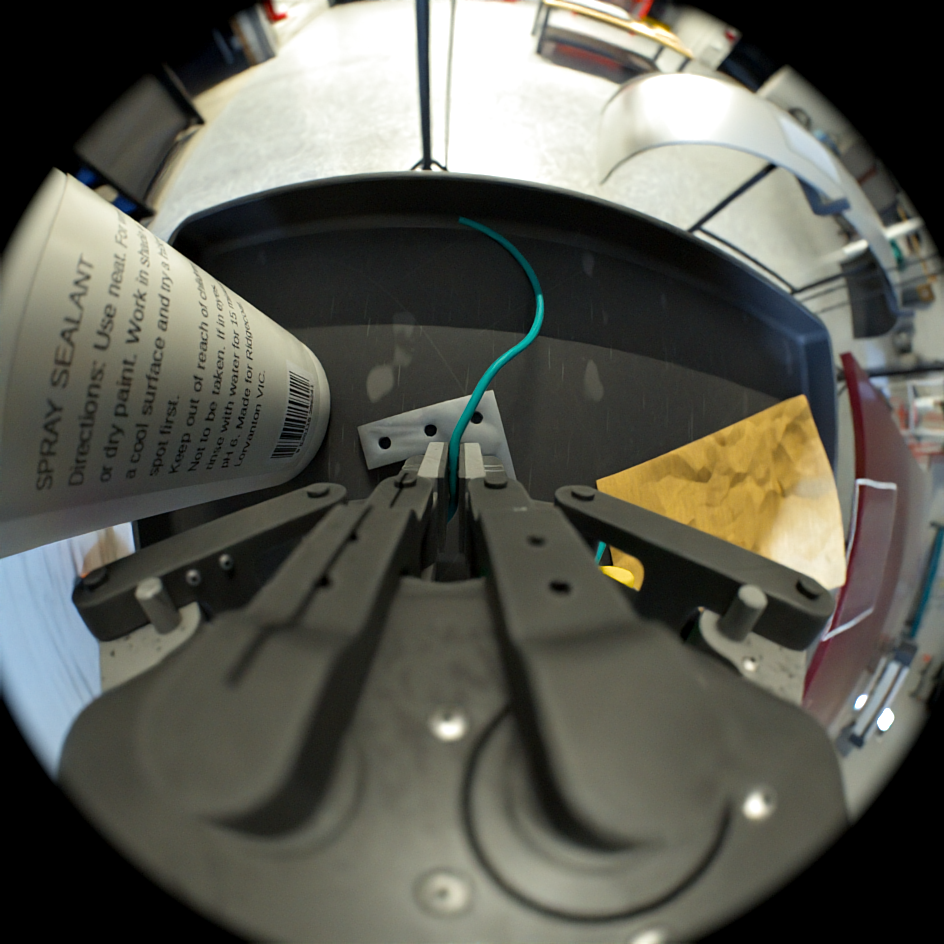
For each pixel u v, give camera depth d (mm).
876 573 203
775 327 143
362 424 129
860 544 200
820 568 130
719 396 142
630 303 133
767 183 995
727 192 983
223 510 126
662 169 948
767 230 1025
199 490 61
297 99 737
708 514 146
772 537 154
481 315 129
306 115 771
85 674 505
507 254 127
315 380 107
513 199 105
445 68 787
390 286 124
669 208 973
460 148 882
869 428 194
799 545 145
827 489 130
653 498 141
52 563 486
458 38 729
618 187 948
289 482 128
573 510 58
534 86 843
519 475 136
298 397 92
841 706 231
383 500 58
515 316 130
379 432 126
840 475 1224
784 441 148
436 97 825
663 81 249
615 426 138
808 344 138
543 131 892
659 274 133
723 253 105
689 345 138
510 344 131
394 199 105
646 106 313
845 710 254
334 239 119
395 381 128
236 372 57
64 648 435
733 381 142
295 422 94
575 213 108
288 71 662
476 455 91
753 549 153
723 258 106
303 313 122
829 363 122
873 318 519
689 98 237
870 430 195
